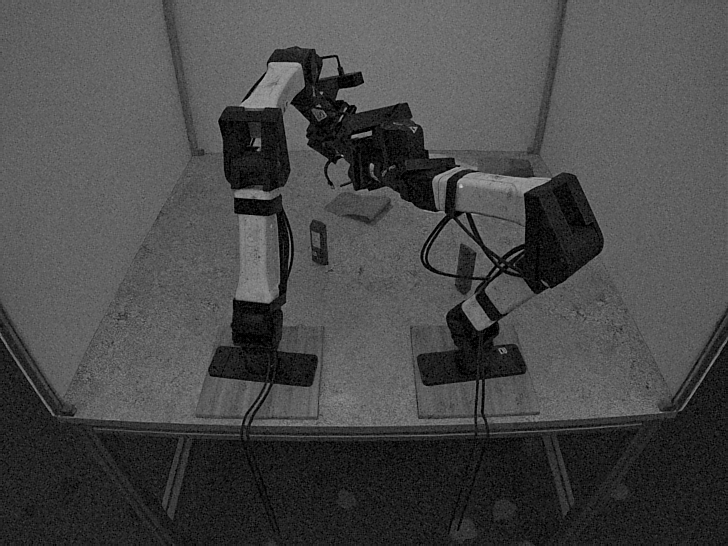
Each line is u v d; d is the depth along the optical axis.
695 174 0.813
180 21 1.377
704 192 0.790
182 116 1.537
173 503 1.297
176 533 1.275
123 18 1.096
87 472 1.580
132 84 1.174
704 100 0.770
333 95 1.042
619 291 1.113
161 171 1.383
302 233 1.294
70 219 0.923
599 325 1.036
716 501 1.470
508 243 1.261
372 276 1.162
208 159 1.621
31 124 0.783
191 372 0.943
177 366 0.953
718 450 1.621
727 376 1.882
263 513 1.501
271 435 0.895
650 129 0.956
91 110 0.986
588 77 1.236
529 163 1.593
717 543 1.358
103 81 1.028
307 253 1.229
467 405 0.873
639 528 1.428
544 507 1.506
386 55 1.460
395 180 0.840
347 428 0.860
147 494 1.122
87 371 0.937
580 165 1.319
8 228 0.734
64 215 0.902
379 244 1.257
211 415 0.857
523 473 1.603
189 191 1.463
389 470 1.623
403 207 1.388
